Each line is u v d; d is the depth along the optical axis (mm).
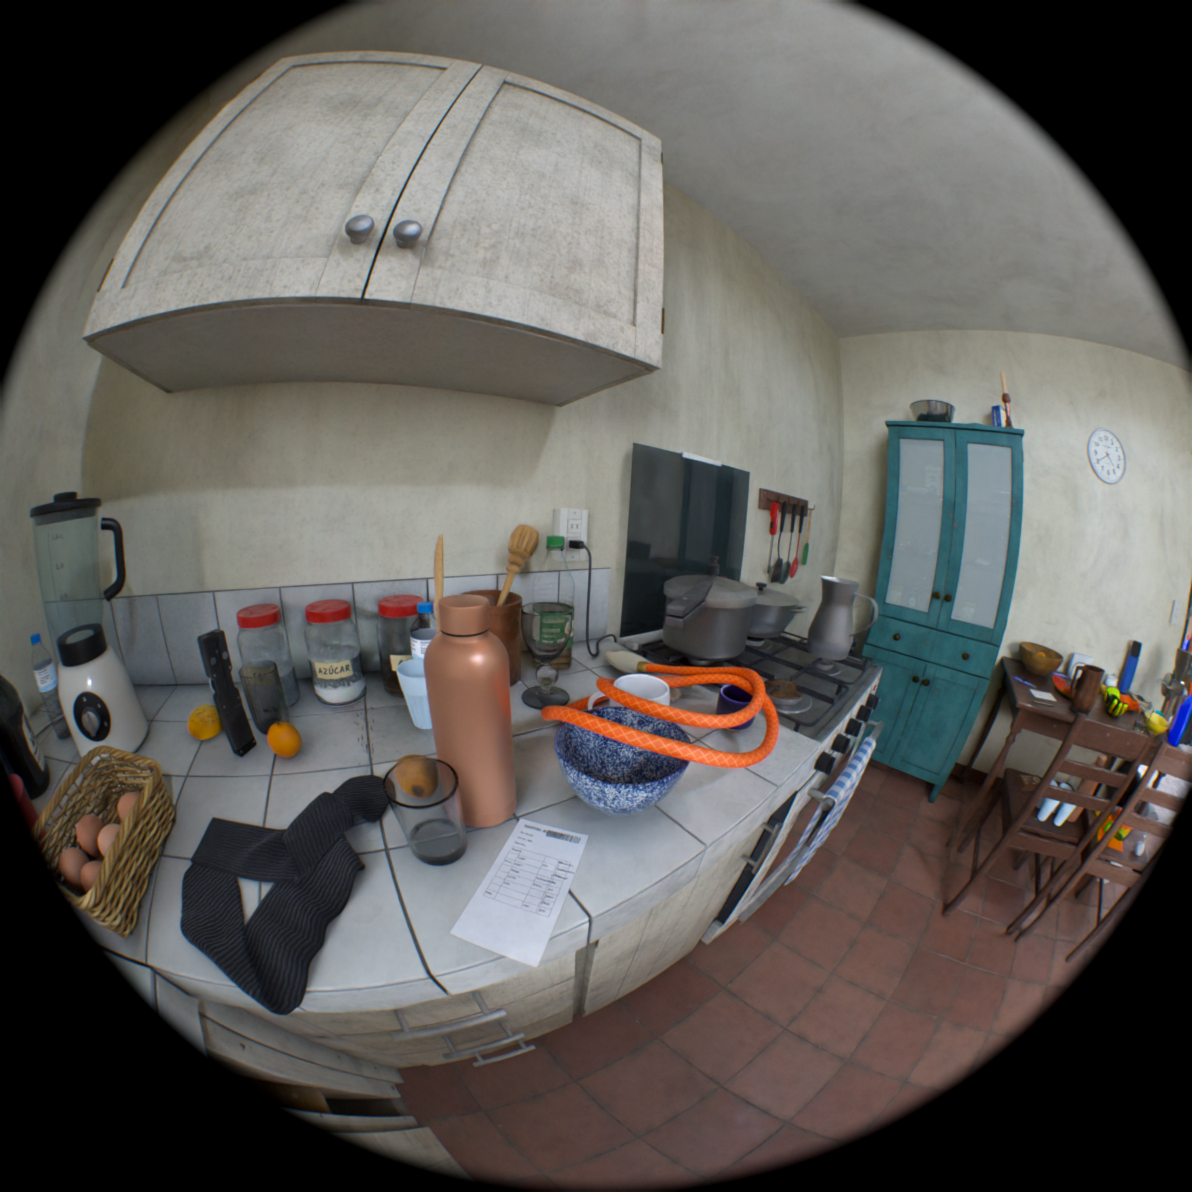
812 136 377
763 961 571
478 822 305
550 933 196
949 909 445
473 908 209
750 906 681
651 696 552
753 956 599
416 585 645
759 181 668
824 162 469
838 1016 278
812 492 1568
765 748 375
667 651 956
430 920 185
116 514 233
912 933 453
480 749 292
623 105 417
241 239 138
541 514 788
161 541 321
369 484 569
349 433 526
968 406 1106
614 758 421
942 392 1216
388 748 411
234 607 432
